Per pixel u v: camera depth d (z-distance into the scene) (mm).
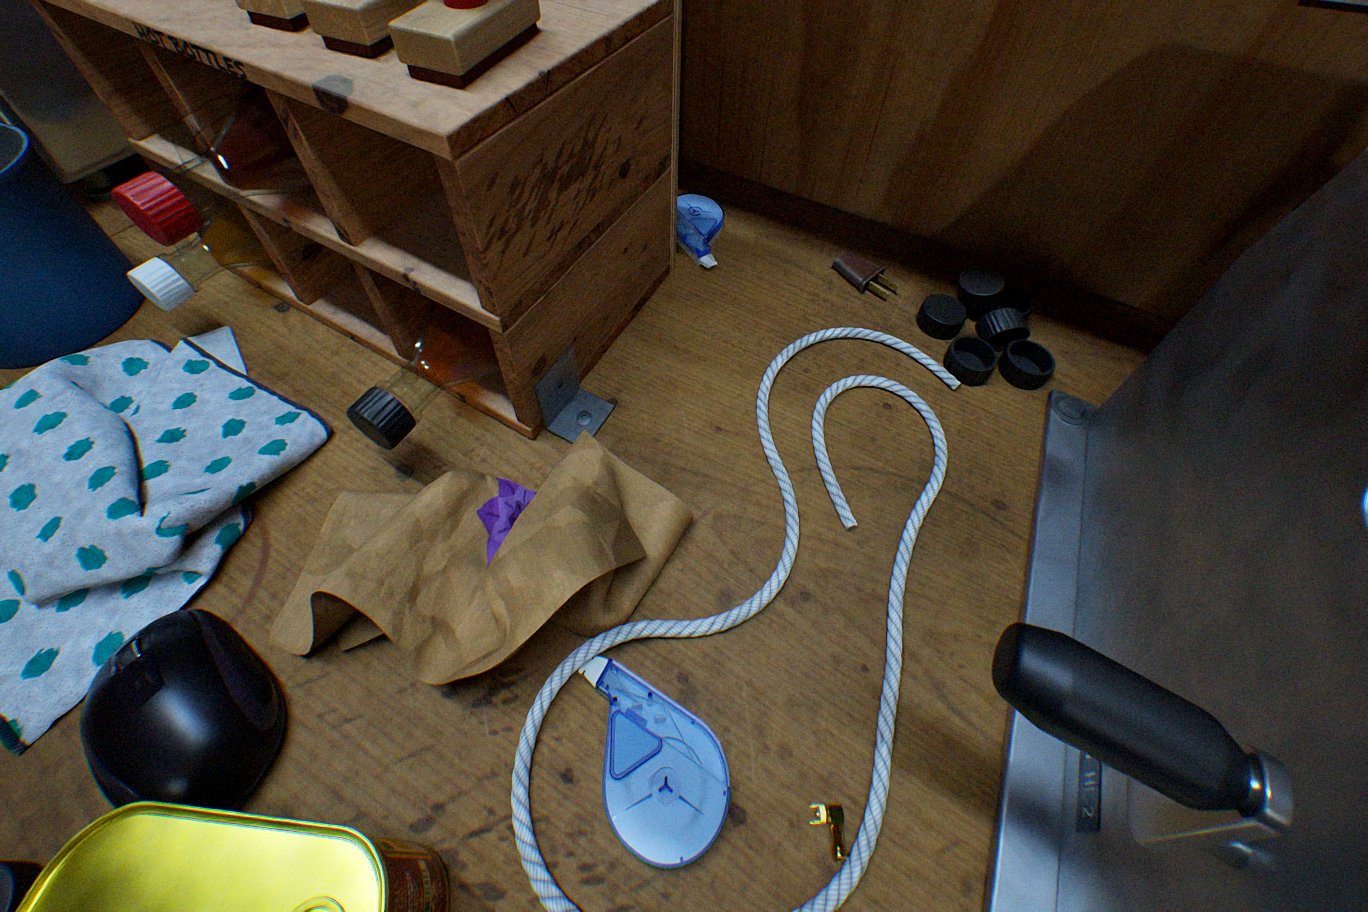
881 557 320
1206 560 217
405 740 260
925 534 330
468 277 302
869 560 319
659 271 446
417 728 263
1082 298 462
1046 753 256
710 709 271
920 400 383
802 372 405
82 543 279
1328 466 181
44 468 303
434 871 217
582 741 261
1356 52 315
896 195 498
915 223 506
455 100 229
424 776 251
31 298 366
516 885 230
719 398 388
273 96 257
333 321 409
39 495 297
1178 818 154
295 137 270
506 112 236
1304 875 141
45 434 313
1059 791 247
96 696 241
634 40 301
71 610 288
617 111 311
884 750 256
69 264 378
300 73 240
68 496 295
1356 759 140
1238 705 179
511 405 365
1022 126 417
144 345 393
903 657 287
